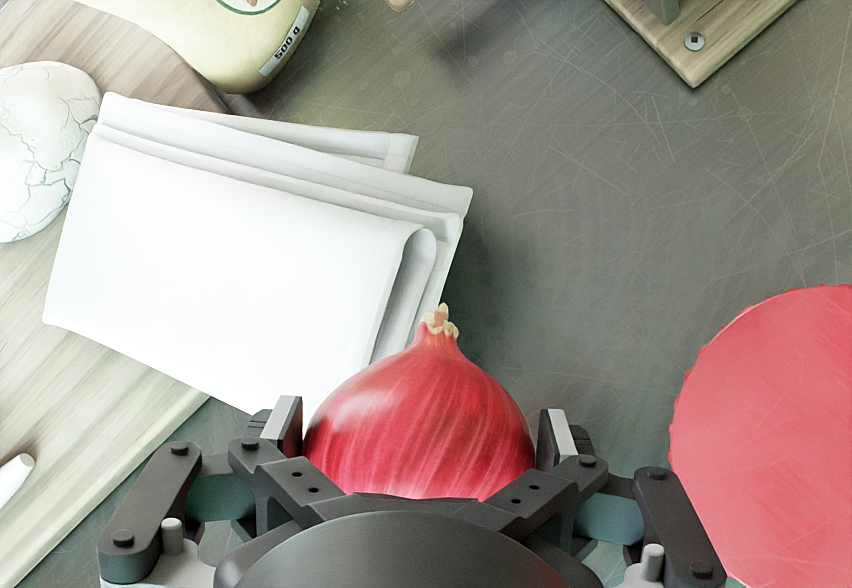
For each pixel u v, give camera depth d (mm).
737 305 395
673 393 398
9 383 495
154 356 410
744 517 265
